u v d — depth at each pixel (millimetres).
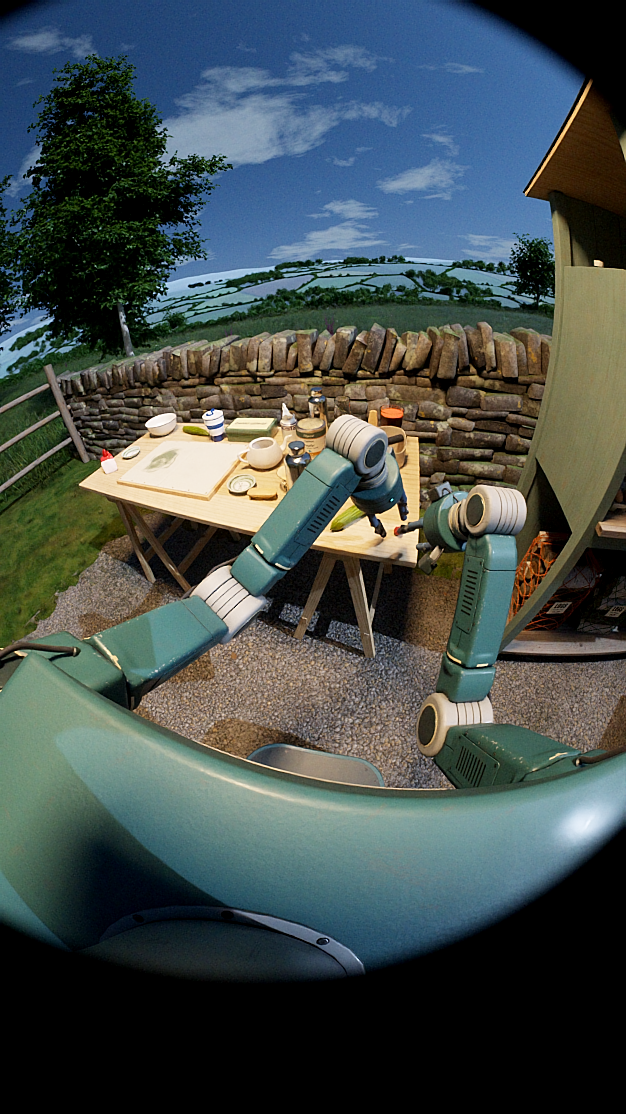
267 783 59
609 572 564
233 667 1149
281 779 62
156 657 248
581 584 596
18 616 1471
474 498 325
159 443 1401
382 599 1291
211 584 396
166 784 60
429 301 31722
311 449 1026
